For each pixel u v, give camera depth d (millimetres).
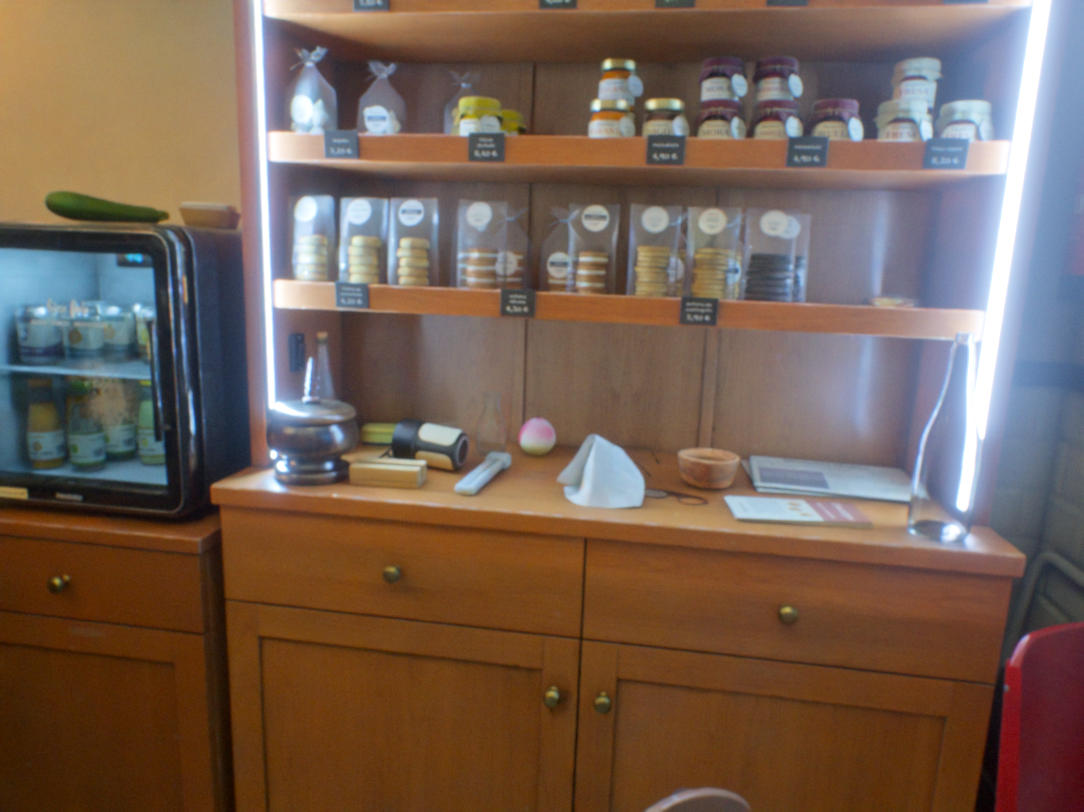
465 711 1288
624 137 1180
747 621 1171
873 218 1437
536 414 1614
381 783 1343
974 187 1258
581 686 1236
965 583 1107
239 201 1648
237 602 1310
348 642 1290
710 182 1393
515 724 1278
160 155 1657
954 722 1149
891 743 1179
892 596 1128
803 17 1154
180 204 1671
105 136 1669
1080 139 1375
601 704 1204
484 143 1210
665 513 1198
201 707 1323
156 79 1626
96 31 1627
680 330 1533
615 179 1402
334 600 1278
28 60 1664
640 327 1545
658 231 1233
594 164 1195
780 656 1173
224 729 1375
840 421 1517
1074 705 1000
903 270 1446
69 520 1318
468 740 1298
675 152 1168
